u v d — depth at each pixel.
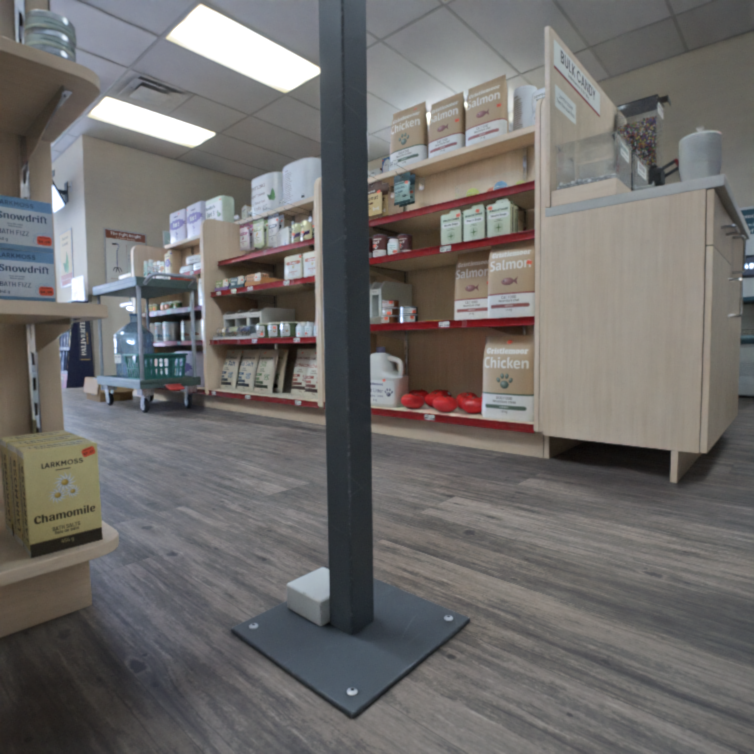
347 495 0.679
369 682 0.594
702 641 0.672
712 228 1.342
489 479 1.518
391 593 0.811
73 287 5.502
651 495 1.330
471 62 4.075
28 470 0.695
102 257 5.517
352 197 0.660
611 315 1.537
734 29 3.594
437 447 2.000
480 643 0.683
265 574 0.901
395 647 0.664
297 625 0.720
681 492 1.350
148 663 0.643
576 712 0.547
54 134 0.893
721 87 3.756
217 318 3.367
